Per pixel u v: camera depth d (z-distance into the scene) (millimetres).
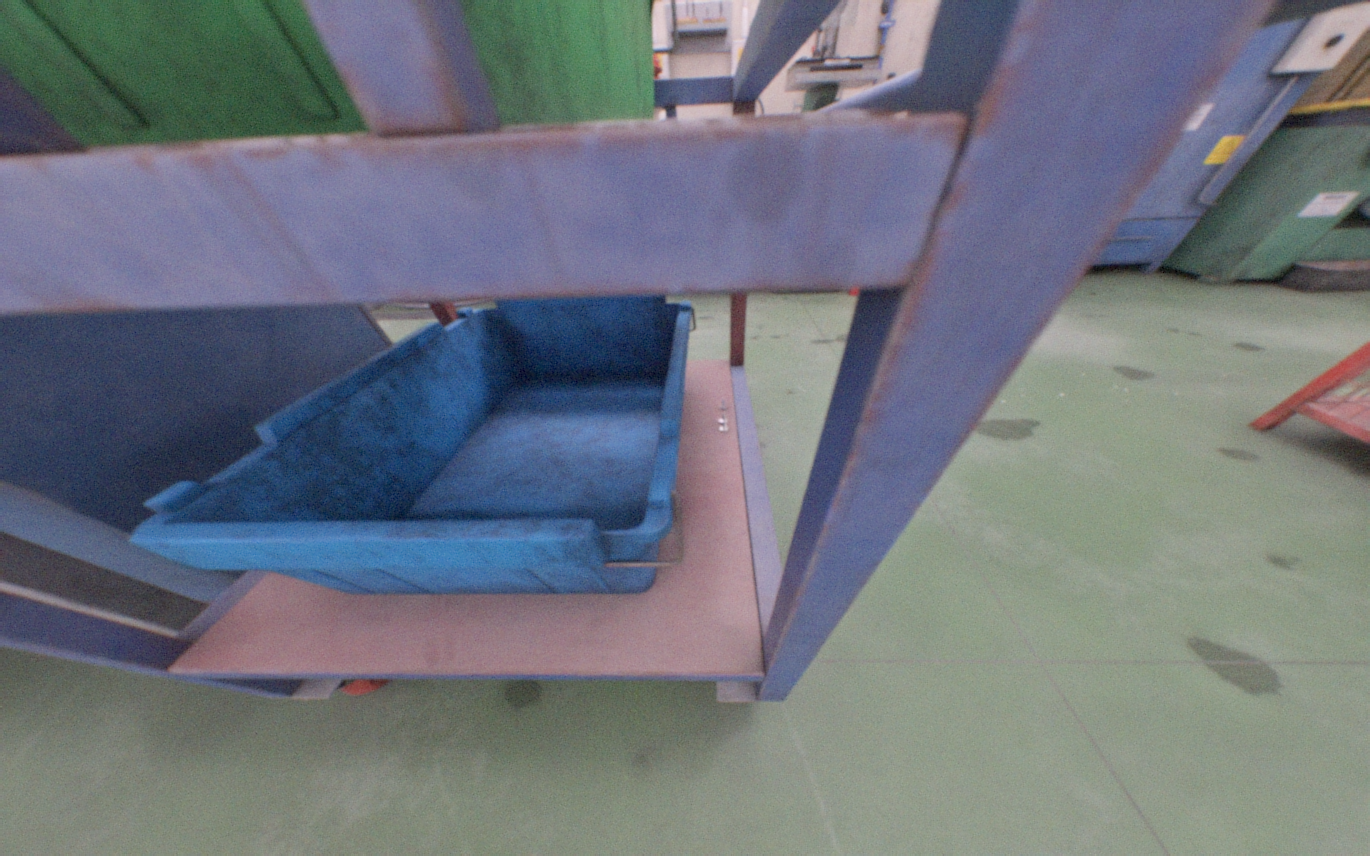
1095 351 1437
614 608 395
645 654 357
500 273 74
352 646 372
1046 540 760
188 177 63
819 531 150
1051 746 500
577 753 512
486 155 60
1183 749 493
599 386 781
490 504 518
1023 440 1020
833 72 1539
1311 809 445
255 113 115
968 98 58
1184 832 434
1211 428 1033
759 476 554
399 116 62
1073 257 70
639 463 577
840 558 164
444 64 58
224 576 512
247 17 98
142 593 442
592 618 387
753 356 1509
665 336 753
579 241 69
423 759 512
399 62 57
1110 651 591
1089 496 850
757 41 275
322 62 106
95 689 598
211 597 603
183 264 73
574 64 195
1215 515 795
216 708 571
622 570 342
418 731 538
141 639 346
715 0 1847
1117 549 737
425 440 554
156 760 522
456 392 628
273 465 372
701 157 60
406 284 76
